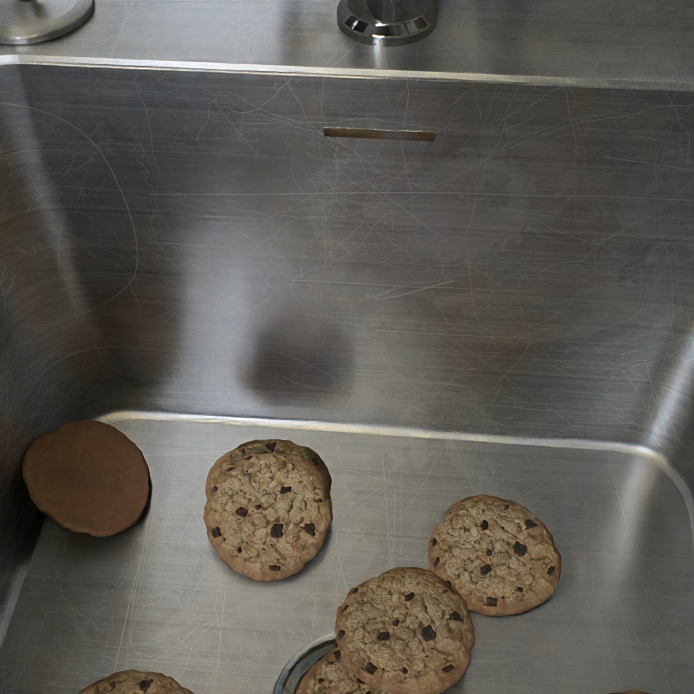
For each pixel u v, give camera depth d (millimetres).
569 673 557
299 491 610
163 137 507
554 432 660
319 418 672
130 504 621
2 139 511
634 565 602
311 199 529
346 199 527
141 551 612
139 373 654
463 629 555
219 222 547
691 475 635
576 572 599
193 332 618
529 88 466
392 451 660
